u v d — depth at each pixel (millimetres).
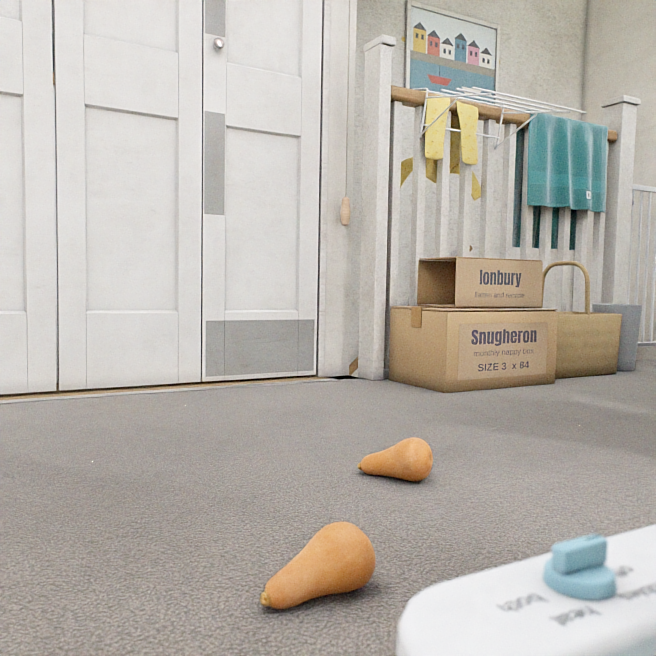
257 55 1969
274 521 831
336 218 2132
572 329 2202
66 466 1061
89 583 653
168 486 965
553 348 2069
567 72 3762
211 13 1879
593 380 2176
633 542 372
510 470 1083
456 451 1201
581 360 2242
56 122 1693
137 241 1826
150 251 1846
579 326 2218
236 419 1448
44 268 1700
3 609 600
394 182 2098
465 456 1167
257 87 1964
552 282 3817
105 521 821
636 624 284
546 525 835
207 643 548
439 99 2145
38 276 1694
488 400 1752
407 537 786
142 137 1814
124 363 1820
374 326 2062
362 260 2111
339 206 2135
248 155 1975
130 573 677
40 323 1704
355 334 3150
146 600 620
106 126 1764
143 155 1819
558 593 308
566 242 2522
